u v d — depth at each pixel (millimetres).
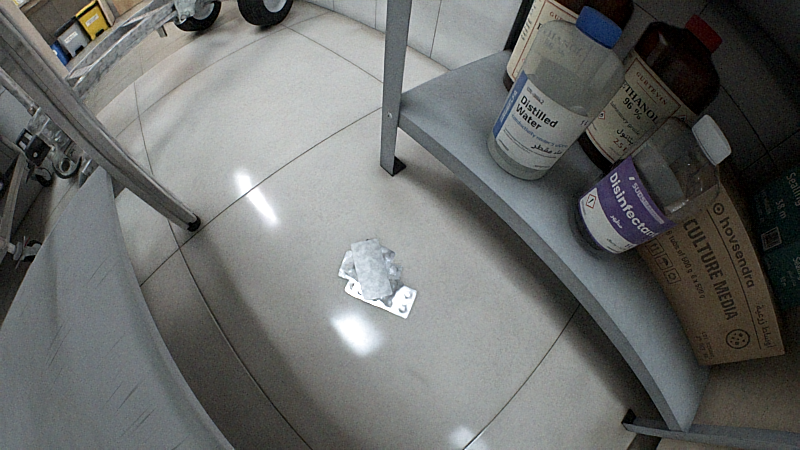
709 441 129
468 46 538
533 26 267
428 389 366
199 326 372
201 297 390
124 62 716
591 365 383
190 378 339
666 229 182
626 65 219
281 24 725
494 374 377
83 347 141
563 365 383
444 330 400
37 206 415
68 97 113
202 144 507
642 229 199
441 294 420
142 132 524
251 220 446
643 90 206
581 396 362
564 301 425
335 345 382
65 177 425
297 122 535
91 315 155
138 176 266
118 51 309
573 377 375
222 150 501
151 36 802
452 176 503
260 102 558
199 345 361
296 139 517
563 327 408
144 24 330
